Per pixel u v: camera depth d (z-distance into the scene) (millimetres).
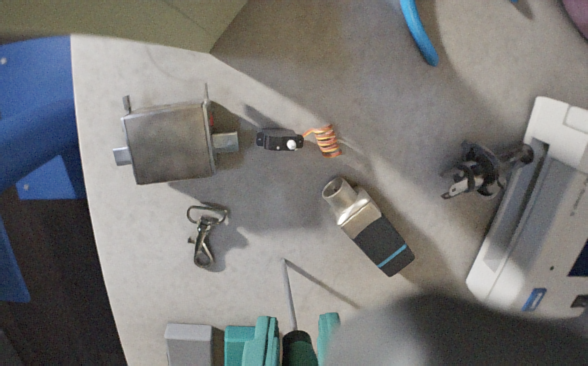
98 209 228
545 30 163
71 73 783
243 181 225
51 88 798
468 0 158
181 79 184
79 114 188
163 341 309
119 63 174
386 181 230
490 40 172
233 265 263
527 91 191
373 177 228
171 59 176
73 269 1176
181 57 176
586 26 145
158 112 168
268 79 187
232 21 166
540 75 183
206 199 230
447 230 257
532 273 207
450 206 244
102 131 196
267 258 261
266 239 252
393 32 172
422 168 225
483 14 162
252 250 256
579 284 221
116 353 1457
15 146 542
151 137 175
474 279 270
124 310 284
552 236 189
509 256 229
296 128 206
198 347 286
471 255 274
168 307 284
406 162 222
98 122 193
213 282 271
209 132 178
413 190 235
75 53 166
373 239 227
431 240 262
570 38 164
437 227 255
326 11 165
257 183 226
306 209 240
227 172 220
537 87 188
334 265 269
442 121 205
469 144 204
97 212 229
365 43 176
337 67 185
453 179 231
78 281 1209
